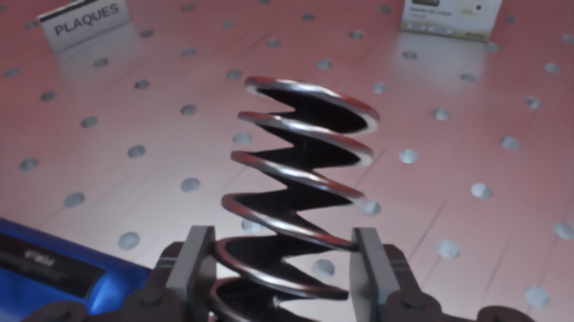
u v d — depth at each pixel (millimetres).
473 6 384
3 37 421
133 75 380
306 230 124
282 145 326
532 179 303
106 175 310
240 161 132
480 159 315
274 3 450
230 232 280
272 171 126
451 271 260
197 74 380
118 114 350
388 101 355
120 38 415
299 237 124
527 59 387
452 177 305
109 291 207
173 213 289
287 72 380
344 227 281
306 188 133
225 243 144
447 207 289
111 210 291
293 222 130
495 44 402
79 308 101
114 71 384
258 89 145
